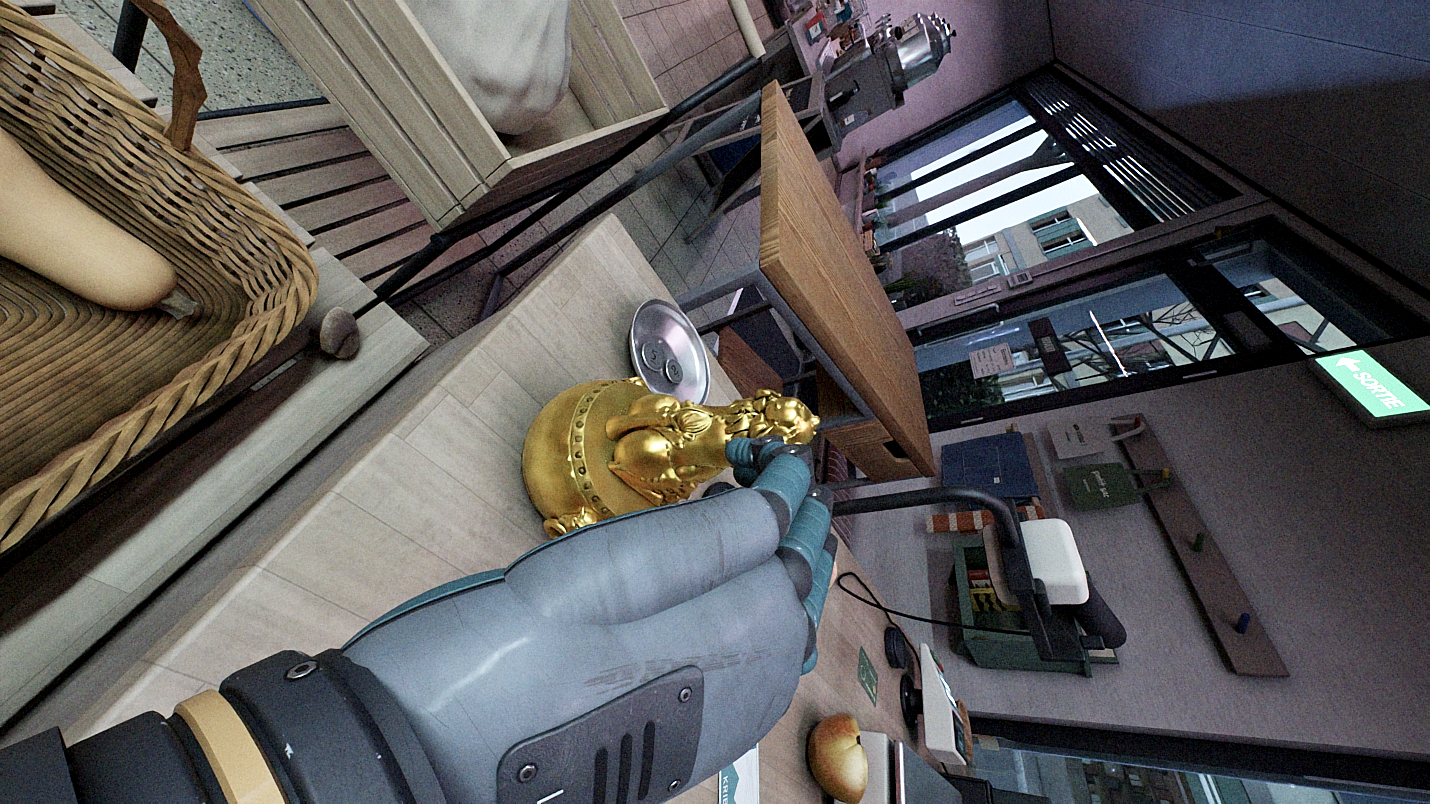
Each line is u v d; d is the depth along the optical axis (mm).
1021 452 1904
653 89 922
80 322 376
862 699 726
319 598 222
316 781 56
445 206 627
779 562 120
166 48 915
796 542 133
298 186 953
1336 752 1131
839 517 1999
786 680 118
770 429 262
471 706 73
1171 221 2556
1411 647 1147
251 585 204
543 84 691
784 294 752
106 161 394
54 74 352
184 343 422
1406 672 1125
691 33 3202
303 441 480
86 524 359
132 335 398
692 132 2301
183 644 185
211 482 420
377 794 58
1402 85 1537
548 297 384
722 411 290
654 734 90
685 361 519
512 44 636
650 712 89
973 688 1556
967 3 5003
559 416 303
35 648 330
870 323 1131
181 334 422
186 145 380
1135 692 1347
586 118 989
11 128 371
